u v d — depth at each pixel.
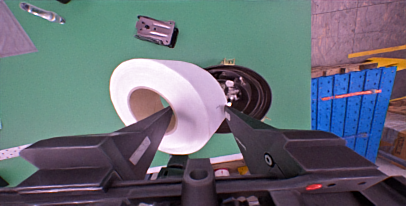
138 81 0.121
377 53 1.174
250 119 0.086
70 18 0.252
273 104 0.334
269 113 0.343
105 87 0.300
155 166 0.384
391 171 0.952
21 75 0.282
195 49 0.281
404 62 0.930
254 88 0.292
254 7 0.260
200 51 0.283
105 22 0.257
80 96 0.304
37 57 0.272
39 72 0.282
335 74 0.765
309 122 0.358
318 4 1.022
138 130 0.068
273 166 0.055
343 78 0.725
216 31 0.271
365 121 0.830
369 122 0.834
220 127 0.284
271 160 0.057
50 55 0.272
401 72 0.868
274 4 0.260
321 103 0.771
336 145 0.050
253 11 0.262
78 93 0.301
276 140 0.054
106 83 0.297
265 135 0.061
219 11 0.260
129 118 0.158
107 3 0.247
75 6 0.246
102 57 0.278
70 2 0.243
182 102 0.104
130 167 0.061
